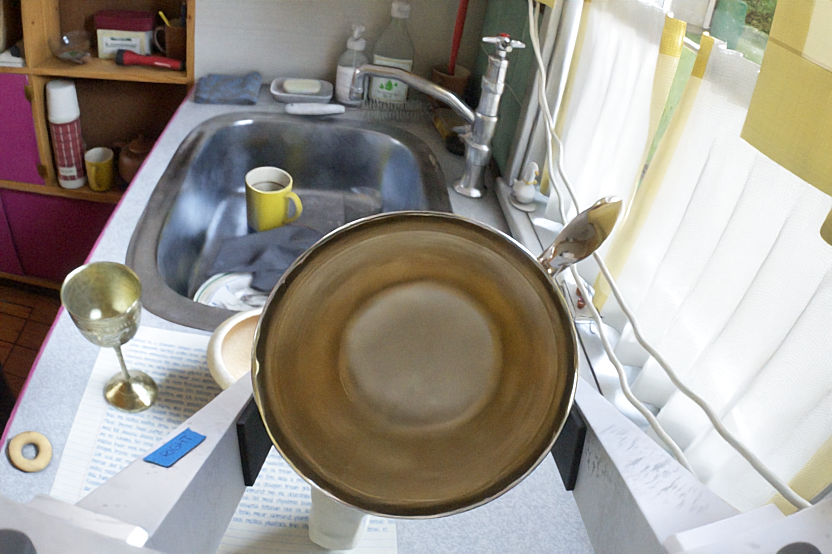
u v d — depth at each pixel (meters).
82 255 1.391
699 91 0.424
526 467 0.104
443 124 1.011
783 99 0.207
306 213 1.000
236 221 0.948
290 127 0.997
